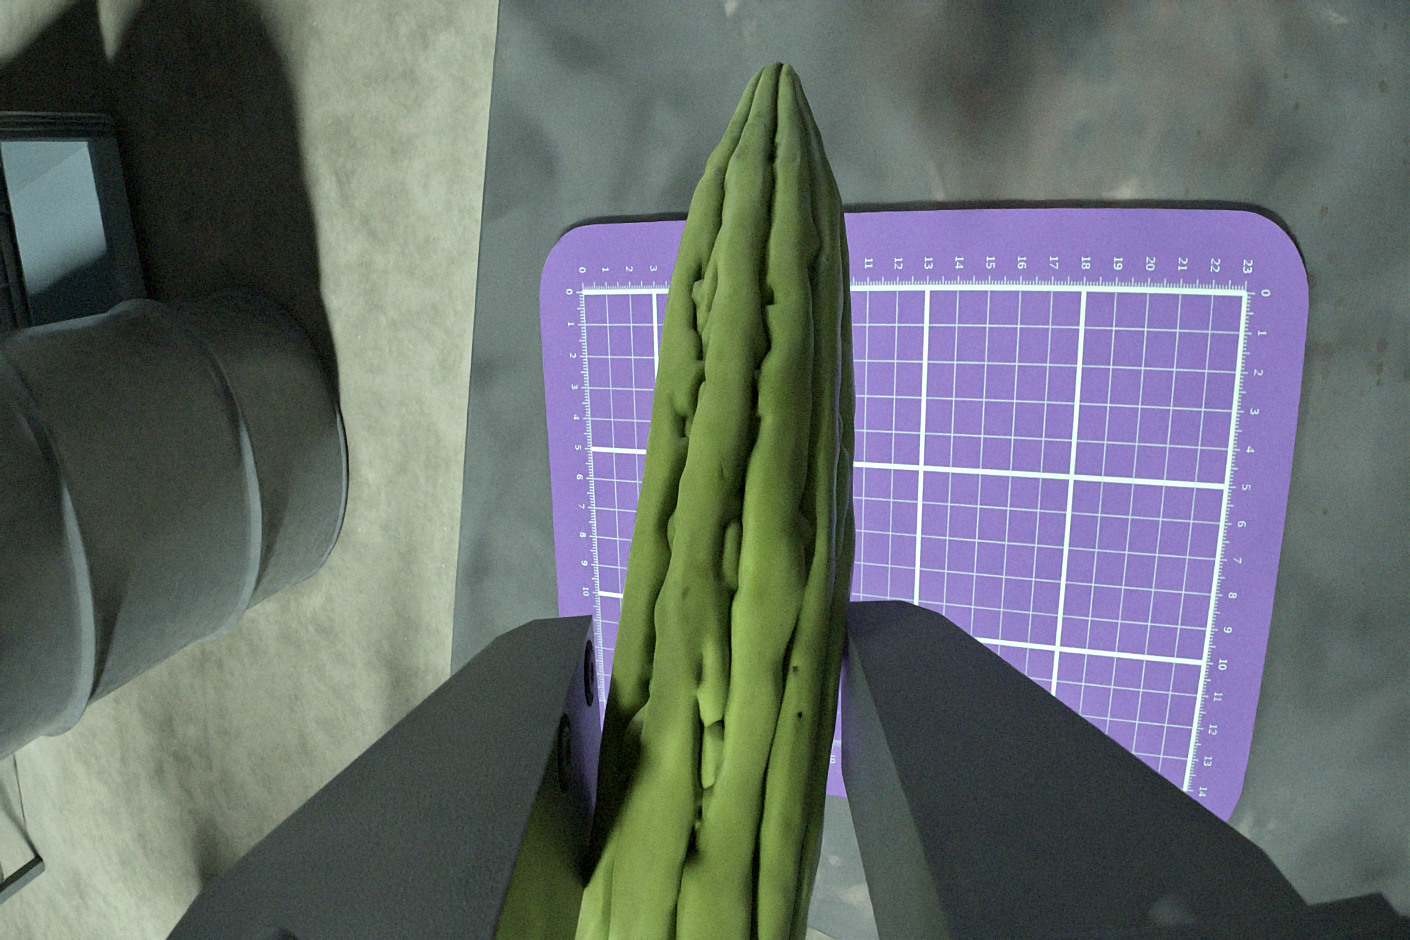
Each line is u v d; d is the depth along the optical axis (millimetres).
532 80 295
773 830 106
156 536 1034
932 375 266
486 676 114
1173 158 231
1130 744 268
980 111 247
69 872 2104
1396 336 217
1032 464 260
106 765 1893
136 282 1447
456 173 1206
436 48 1174
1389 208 211
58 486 902
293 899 75
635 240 291
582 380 310
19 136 1238
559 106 293
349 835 84
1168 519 249
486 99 1164
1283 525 237
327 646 1509
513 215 309
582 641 121
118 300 1428
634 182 290
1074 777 83
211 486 1121
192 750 1738
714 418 115
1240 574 244
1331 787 249
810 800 113
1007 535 268
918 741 92
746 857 104
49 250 1553
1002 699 98
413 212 1245
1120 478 252
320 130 1273
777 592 109
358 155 1258
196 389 1131
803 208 128
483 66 1154
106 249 1487
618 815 111
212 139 1356
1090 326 246
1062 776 84
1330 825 252
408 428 1335
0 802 2189
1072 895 68
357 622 1468
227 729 1674
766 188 130
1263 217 222
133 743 1824
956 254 255
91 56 1424
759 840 107
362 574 1439
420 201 1237
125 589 995
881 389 272
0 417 871
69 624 920
